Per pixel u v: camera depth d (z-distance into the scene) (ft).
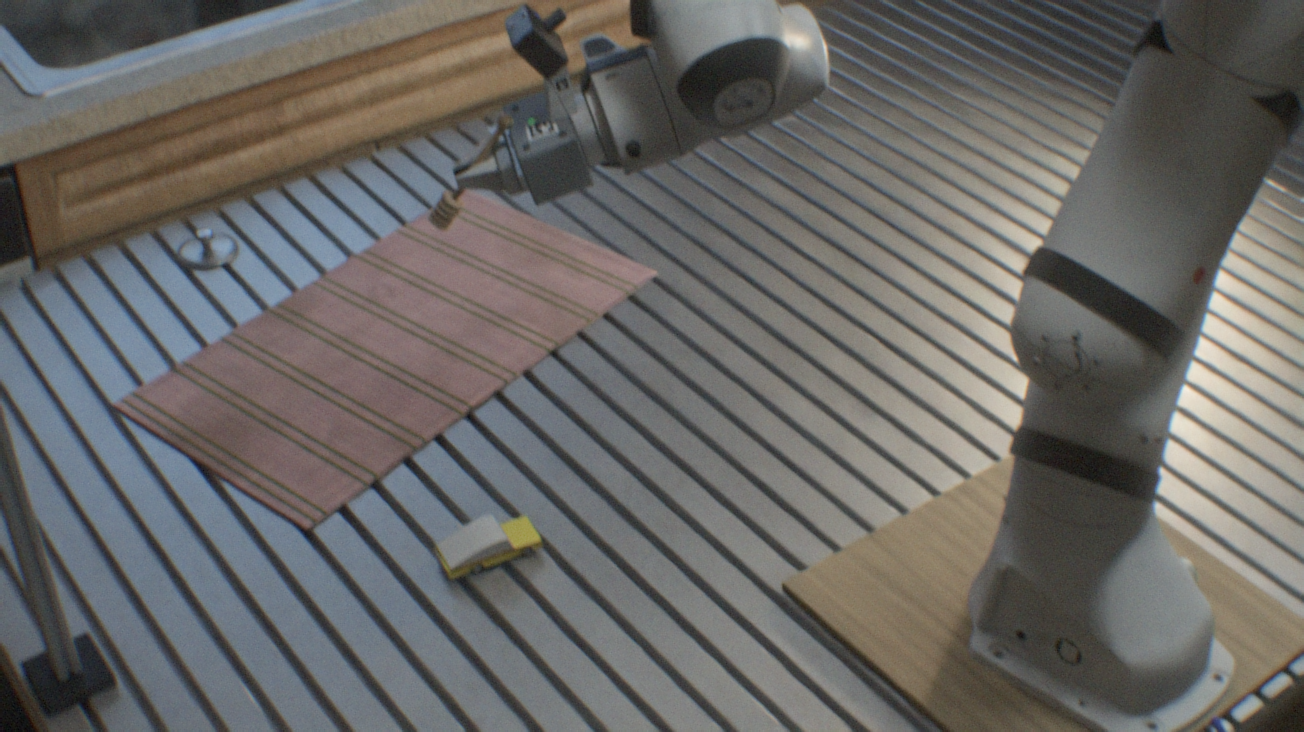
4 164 5.715
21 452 4.847
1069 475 3.861
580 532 4.615
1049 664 4.122
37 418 4.980
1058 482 3.891
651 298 5.548
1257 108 3.179
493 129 4.234
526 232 5.848
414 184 6.133
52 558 4.536
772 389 5.154
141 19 7.478
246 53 6.159
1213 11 3.110
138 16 7.462
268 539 4.566
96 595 4.369
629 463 4.870
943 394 5.145
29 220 5.976
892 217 5.987
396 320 5.405
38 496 4.688
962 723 4.021
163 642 4.290
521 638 4.287
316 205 6.007
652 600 4.458
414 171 6.211
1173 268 3.363
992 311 5.514
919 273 5.736
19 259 5.943
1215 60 3.145
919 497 4.752
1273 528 4.651
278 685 4.129
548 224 5.916
